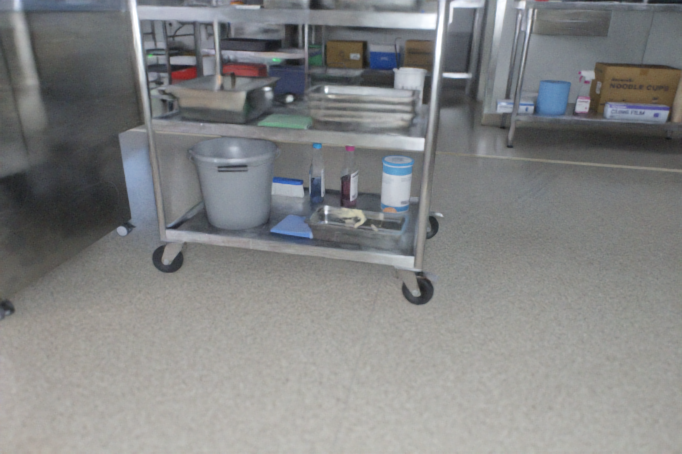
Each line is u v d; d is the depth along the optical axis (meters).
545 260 1.884
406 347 1.385
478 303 1.599
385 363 1.321
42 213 1.549
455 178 2.765
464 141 3.537
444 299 1.617
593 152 3.341
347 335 1.429
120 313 1.504
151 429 1.100
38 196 1.527
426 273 1.542
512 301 1.615
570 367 1.323
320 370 1.290
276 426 1.116
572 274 1.789
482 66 4.929
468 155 3.196
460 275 1.764
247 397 1.196
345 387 1.234
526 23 3.104
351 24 1.286
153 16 1.383
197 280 1.692
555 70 3.773
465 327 1.478
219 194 1.628
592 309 1.582
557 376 1.289
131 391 1.205
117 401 1.174
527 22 3.096
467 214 2.287
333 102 1.408
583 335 1.454
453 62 5.407
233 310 1.532
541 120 3.290
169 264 1.709
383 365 1.313
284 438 1.085
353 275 1.747
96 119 1.566
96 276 1.701
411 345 1.393
